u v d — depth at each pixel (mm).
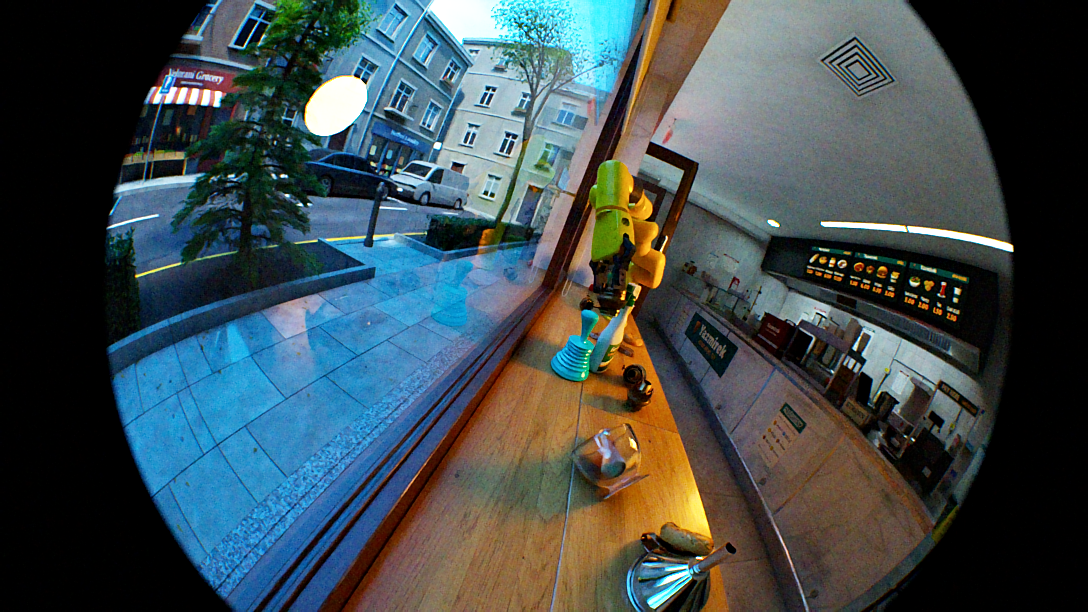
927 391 815
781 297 4754
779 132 1585
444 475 292
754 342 2057
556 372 661
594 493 348
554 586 188
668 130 2481
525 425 451
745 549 849
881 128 645
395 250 3589
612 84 613
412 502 234
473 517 250
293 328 1271
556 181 506
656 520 314
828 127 1088
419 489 250
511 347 599
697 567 179
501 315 519
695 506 352
